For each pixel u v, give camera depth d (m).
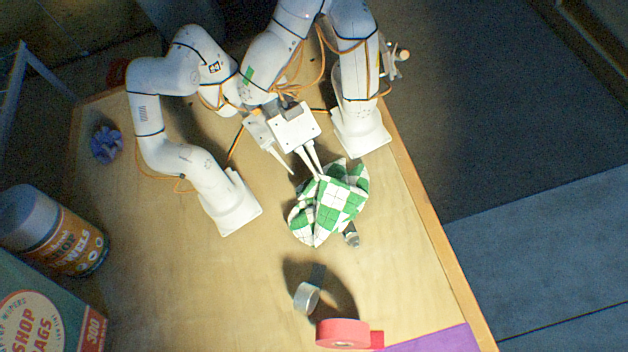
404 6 2.922
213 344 1.016
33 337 0.871
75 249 1.123
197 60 0.925
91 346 1.022
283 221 1.151
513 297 1.790
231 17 3.342
